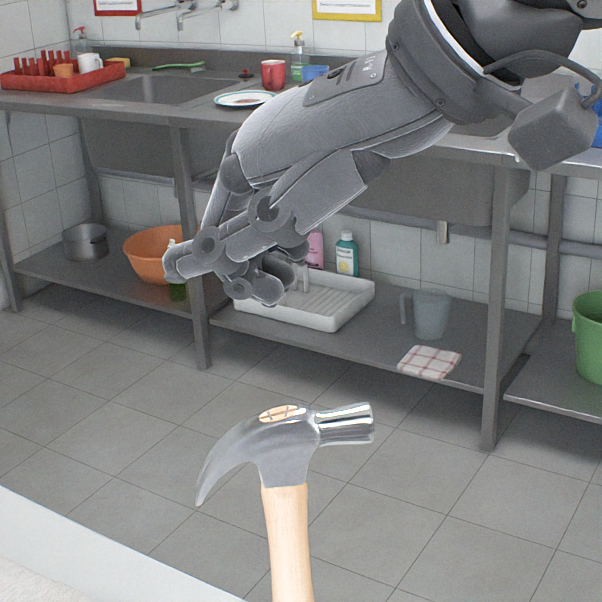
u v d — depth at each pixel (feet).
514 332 8.801
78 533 3.087
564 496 7.347
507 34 1.044
